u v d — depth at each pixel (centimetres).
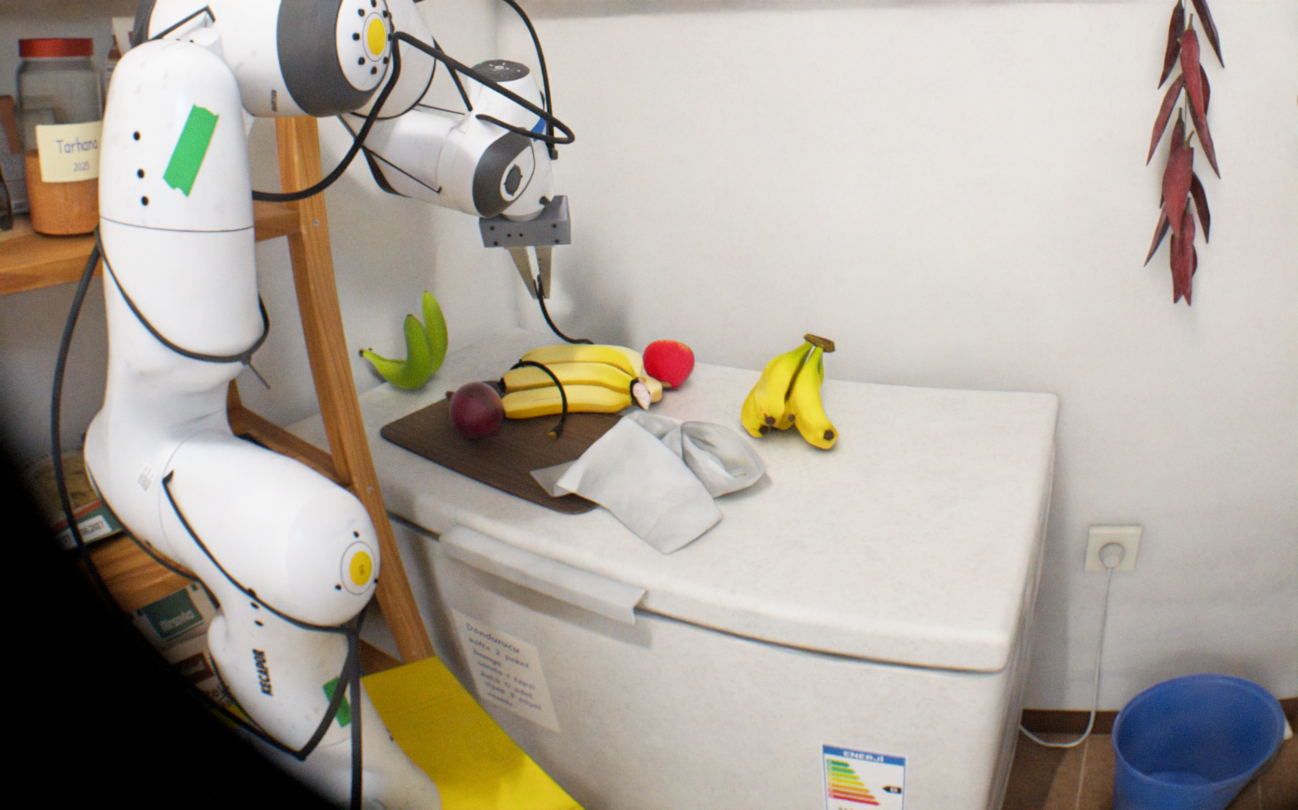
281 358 89.3
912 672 57.5
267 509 31.8
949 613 59.2
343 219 105.0
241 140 40.7
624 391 101.8
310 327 67.0
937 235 119.4
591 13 136.9
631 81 134.5
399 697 50.2
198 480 31.9
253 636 29.6
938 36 119.8
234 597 29.1
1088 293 112.6
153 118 34.9
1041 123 115.2
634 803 67.3
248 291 38.7
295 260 67.3
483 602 72.2
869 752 58.3
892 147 121.6
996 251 116.8
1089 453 111.5
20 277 36.3
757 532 74.2
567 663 68.9
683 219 131.6
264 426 73.7
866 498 81.2
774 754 61.4
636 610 66.7
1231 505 104.0
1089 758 100.0
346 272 104.1
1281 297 103.8
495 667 72.4
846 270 123.4
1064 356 113.3
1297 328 102.8
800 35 125.9
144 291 32.5
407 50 62.2
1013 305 115.8
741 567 67.6
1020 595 62.0
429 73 66.4
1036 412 100.0
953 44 119.1
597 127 136.5
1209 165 107.9
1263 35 105.9
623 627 66.3
